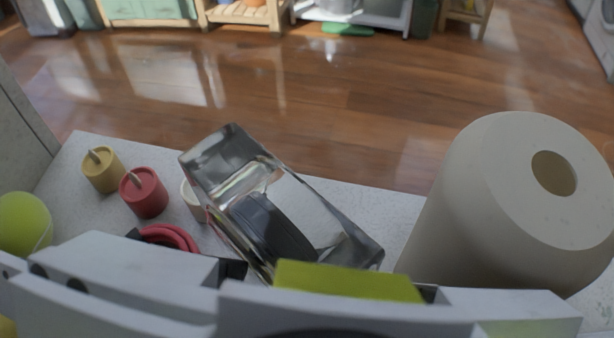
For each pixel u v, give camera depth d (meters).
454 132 1.474
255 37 1.968
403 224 0.280
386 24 1.867
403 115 1.544
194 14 1.920
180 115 1.598
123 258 0.082
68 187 0.313
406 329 0.053
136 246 0.091
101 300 0.060
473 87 1.655
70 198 0.304
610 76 1.671
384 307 0.057
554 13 2.217
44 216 0.250
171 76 1.787
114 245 0.088
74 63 1.971
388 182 1.331
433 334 0.053
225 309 0.054
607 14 1.711
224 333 0.054
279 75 1.740
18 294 0.055
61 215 0.292
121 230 0.283
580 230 0.108
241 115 1.578
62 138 1.553
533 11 2.206
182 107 1.631
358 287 0.064
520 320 0.075
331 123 1.527
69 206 0.299
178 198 0.302
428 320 0.053
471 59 1.800
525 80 1.693
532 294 0.091
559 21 2.141
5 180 0.275
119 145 0.344
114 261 0.079
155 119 1.591
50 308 0.055
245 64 1.810
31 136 0.303
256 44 1.922
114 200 0.302
